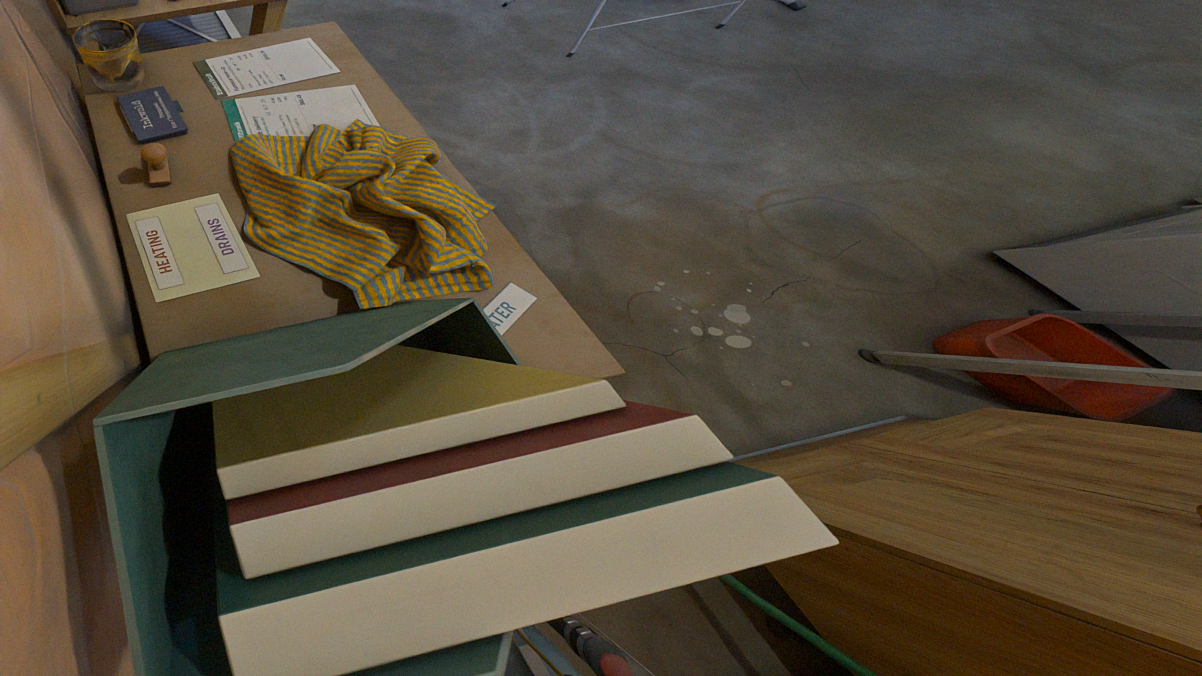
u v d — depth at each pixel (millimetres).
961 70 1498
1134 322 941
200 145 498
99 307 291
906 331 1054
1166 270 930
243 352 239
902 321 1067
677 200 1280
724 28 1675
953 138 1349
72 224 292
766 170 1320
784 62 1561
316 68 556
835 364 1023
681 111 1462
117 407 149
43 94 406
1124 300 983
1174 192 1214
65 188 310
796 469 777
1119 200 1210
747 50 1604
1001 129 1358
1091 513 567
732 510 121
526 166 1373
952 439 771
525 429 154
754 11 1720
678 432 139
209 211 446
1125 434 695
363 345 174
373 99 524
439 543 126
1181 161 1265
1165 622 426
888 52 1562
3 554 121
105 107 539
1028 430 762
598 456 137
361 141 460
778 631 784
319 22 1822
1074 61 1494
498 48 1678
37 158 280
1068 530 548
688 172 1330
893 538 589
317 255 405
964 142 1339
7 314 154
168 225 441
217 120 518
